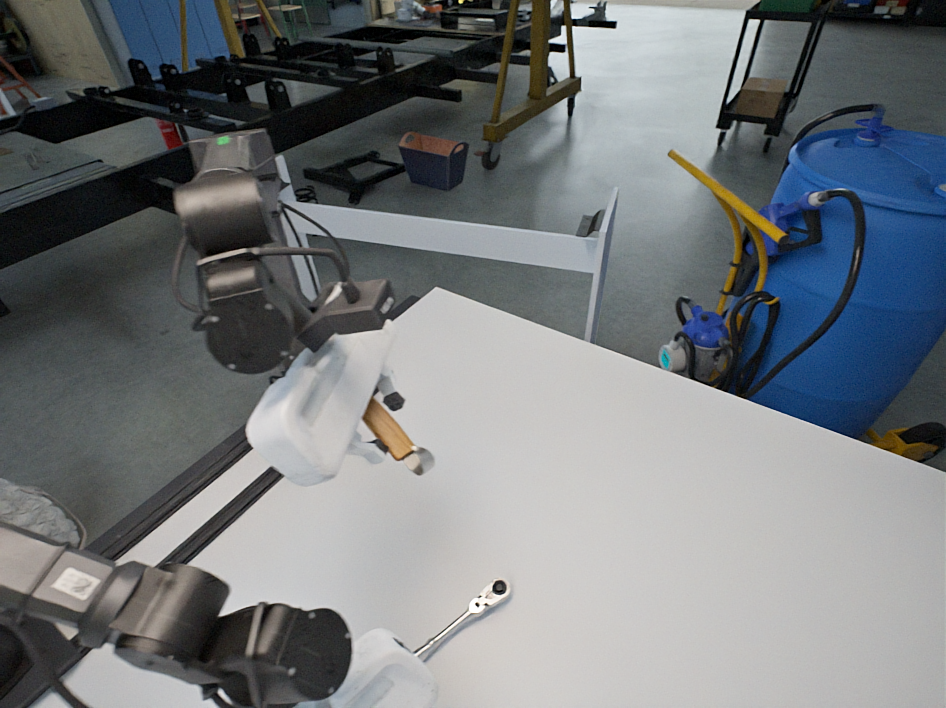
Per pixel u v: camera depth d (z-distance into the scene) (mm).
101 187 2289
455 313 1098
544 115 4508
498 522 725
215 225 378
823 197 1150
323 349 456
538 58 3641
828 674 569
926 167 1219
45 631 614
